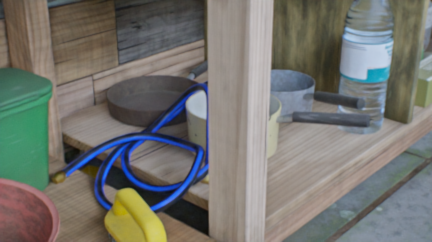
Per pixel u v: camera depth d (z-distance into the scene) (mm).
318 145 1129
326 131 1183
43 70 1108
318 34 1279
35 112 954
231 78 785
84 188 1032
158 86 1352
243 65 765
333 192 1052
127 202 838
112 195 1012
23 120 941
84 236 908
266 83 795
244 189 832
